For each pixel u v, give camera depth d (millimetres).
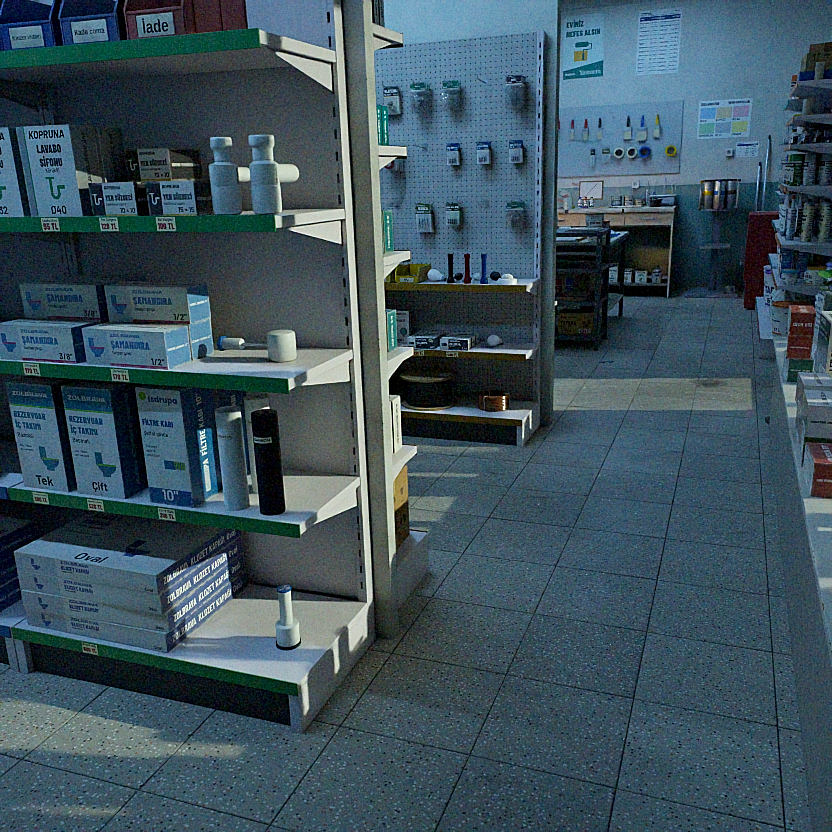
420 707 2085
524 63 3862
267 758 1923
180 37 1668
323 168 2016
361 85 1961
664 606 2528
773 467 3580
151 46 1696
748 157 8357
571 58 8670
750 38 8069
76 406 2075
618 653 2291
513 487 3515
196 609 2205
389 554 2312
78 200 1896
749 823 1697
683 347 6128
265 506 1969
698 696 2099
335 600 2339
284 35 1957
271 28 1963
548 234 4078
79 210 1903
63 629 2223
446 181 4146
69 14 1806
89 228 1878
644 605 2537
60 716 2104
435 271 4097
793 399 2949
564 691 2132
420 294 4366
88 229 1880
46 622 2239
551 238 4078
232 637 2169
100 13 1891
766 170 8282
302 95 1982
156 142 2158
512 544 2978
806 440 2271
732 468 3657
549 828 1695
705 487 3451
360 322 2137
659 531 3047
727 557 2832
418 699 2117
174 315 2019
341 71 1939
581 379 5291
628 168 8760
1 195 1969
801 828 1684
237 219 1739
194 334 2033
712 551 2879
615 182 8860
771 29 7990
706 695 2102
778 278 5876
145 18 1716
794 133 5825
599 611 2509
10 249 2428
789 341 3149
